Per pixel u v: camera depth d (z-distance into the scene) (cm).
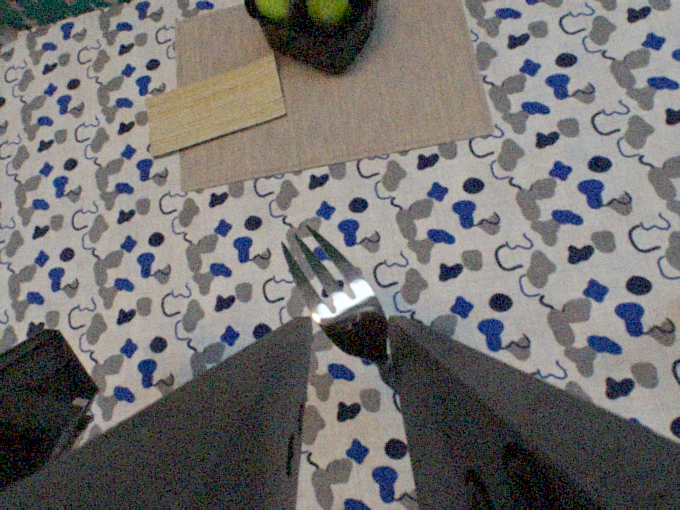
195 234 38.3
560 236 32.0
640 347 29.2
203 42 42.9
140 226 39.7
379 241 34.7
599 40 34.9
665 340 29.0
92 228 40.7
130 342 37.1
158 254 38.6
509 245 32.6
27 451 14.5
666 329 29.2
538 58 35.6
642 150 32.2
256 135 39.0
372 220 35.2
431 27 38.0
